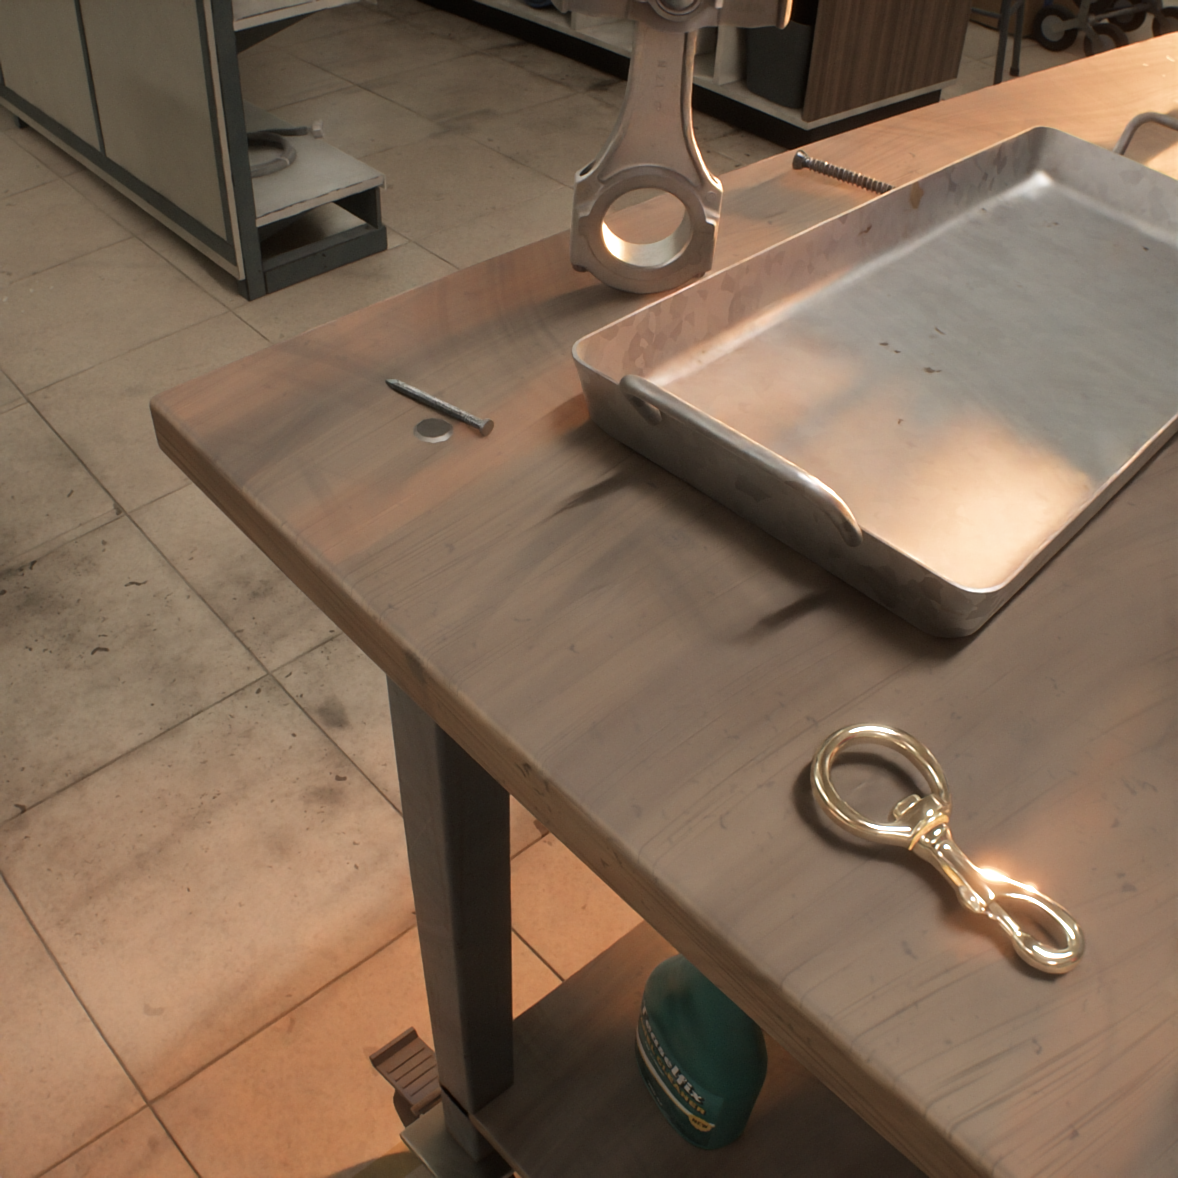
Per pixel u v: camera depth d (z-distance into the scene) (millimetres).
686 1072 729
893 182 600
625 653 354
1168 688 351
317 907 1251
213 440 420
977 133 661
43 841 1287
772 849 306
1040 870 303
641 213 558
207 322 2068
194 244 2162
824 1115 807
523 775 331
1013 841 309
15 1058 1099
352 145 2631
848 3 2410
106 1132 1058
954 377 463
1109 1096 257
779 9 407
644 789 319
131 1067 1105
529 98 2864
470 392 446
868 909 294
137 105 2083
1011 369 470
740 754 328
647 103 449
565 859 1309
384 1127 1080
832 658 355
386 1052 969
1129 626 370
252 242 2049
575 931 1245
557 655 352
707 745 330
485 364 459
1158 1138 249
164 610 1556
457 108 2804
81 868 1266
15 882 1246
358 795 1359
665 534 392
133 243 2282
